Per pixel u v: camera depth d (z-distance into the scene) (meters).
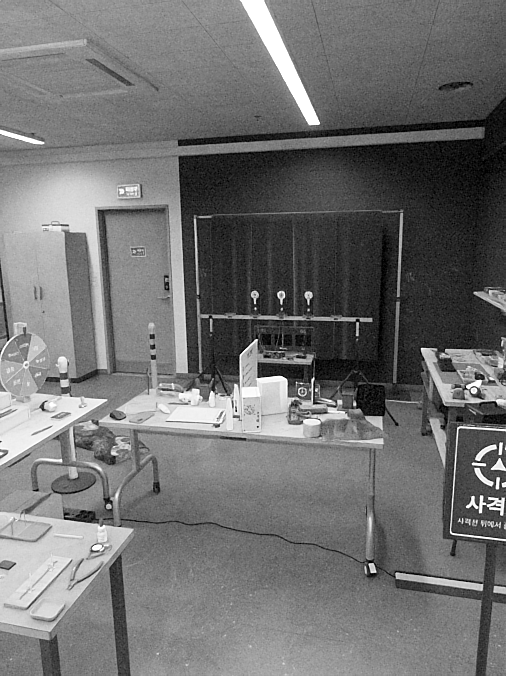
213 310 5.474
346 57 3.055
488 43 2.868
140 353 6.192
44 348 2.988
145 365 6.208
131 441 2.903
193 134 5.185
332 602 2.263
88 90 3.539
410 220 5.037
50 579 1.351
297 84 3.412
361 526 2.858
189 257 5.672
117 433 4.307
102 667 1.936
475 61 3.159
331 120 4.667
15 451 2.257
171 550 2.663
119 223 5.915
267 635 2.080
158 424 2.564
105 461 3.731
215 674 1.897
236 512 3.025
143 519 2.965
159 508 3.084
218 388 5.576
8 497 2.819
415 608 2.219
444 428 3.894
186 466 3.654
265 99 3.938
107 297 6.098
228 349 5.525
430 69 3.296
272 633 2.090
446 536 1.216
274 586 2.374
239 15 2.463
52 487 3.338
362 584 2.378
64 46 2.747
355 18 2.516
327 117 4.550
